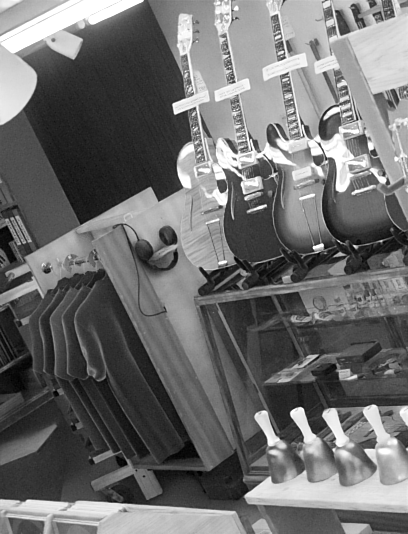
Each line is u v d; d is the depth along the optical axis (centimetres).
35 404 943.1
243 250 533.5
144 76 823.9
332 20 483.1
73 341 565.9
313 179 501.0
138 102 840.9
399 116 188.0
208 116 799.5
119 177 895.4
